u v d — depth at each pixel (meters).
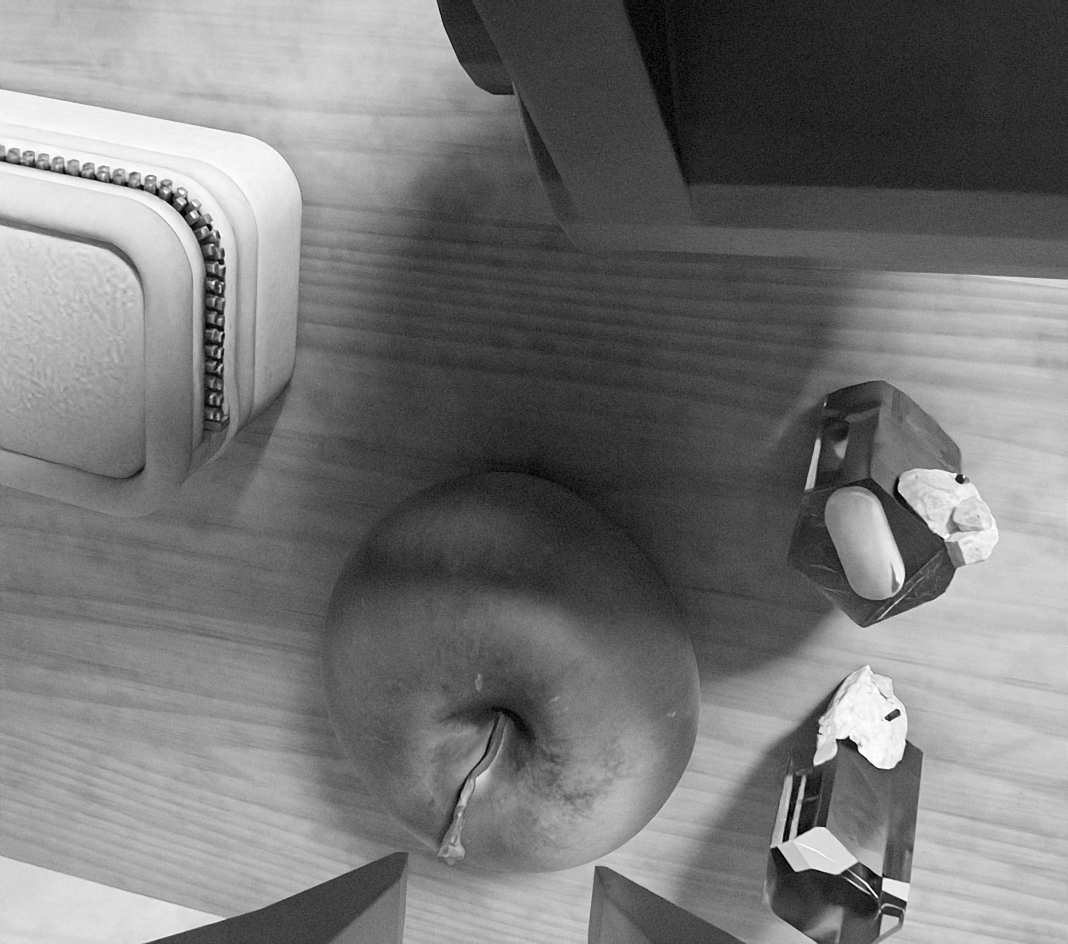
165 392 0.220
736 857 0.293
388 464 0.276
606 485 0.264
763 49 0.083
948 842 0.276
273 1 0.243
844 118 0.085
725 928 0.301
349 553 0.288
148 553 0.303
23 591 0.319
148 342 0.217
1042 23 0.077
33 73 0.262
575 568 0.225
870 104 0.084
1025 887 0.276
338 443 0.277
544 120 0.086
